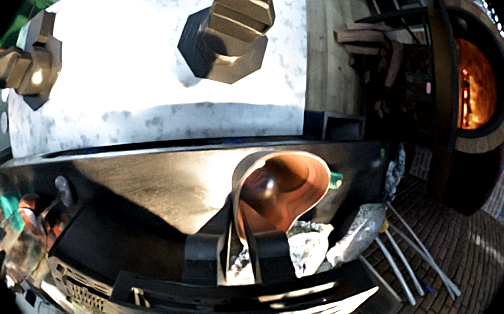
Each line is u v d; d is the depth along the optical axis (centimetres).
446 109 56.5
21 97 12.8
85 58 22.2
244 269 27.8
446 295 29.7
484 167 34.4
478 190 41.2
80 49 20.6
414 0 81.5
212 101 37.5
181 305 7.2
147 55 28.9
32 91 13.6
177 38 30.1
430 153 195.4
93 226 17.6
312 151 36.9
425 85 75.1
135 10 23.4
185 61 32.4
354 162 44.0
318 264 37.5
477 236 50.8
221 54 27.7
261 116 42.8
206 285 6.9
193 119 37.2
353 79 143.8
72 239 12.3
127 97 30.1
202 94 36.2
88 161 21.0
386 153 50.8
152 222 28.6
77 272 9.5
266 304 7.8
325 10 111.7
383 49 112.2
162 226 29.6
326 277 7.3
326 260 52.2
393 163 54.0
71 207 20.7
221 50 27.5
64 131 24.6
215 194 31.7
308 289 6.9
